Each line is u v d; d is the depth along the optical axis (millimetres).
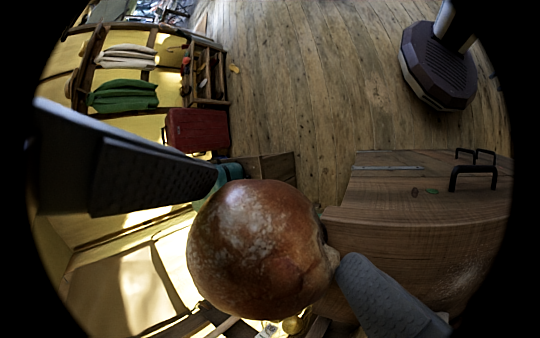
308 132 993
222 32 1296
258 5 895
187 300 379
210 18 1395
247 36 1094
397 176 208
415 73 340
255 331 218
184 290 430
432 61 224
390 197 142
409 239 75
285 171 998
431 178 149
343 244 117
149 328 161
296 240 54
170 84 1186
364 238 103
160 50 973
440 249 50
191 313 295
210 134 1304
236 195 62
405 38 286
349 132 814
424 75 296
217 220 54
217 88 1382
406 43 292
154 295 327
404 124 575
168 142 1089
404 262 76
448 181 113
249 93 1248
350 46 630
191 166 52
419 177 171
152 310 248
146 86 857
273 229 54
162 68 1065
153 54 842
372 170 282
